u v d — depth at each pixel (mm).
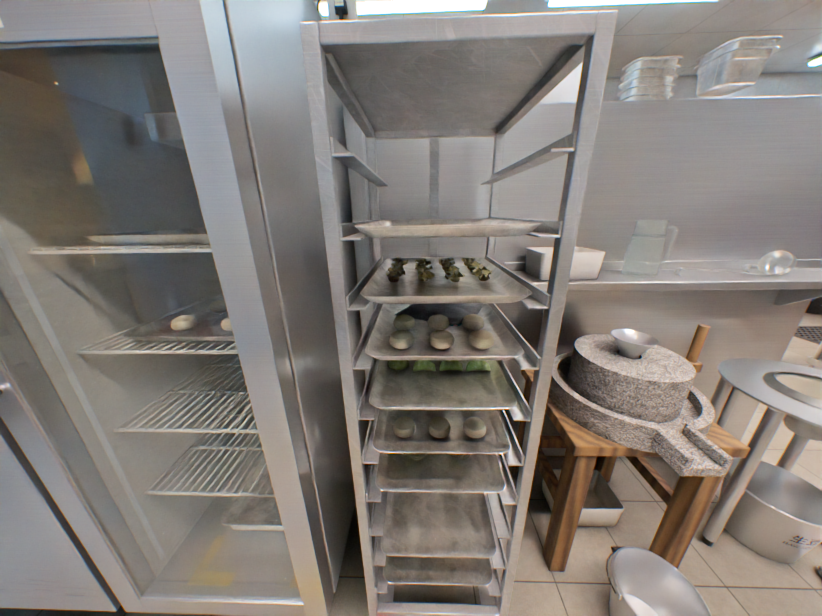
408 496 917
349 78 489
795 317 1182
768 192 1023
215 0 361
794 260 927
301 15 622
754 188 1019
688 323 1205
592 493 1277
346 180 1002
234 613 792
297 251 595
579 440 811
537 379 528
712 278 962
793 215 1047
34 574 754
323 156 406
